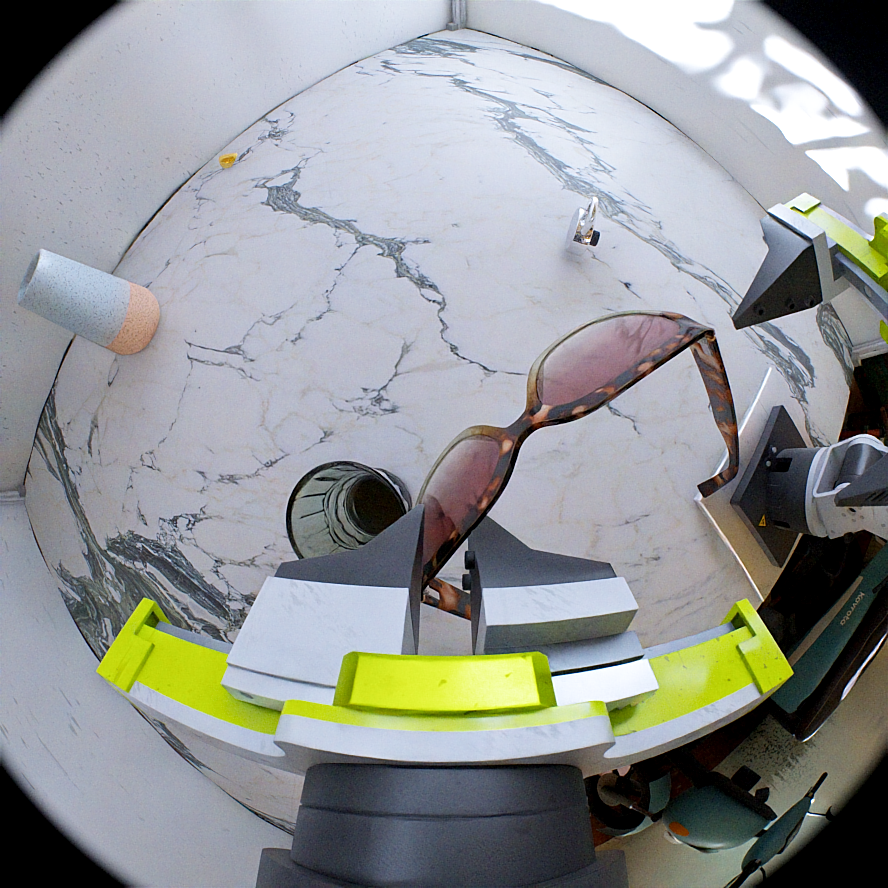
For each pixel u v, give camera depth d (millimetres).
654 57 202
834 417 277
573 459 293
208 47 144
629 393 294
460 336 301
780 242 82
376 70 326
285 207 316
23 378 254
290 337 308
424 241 307
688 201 298
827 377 280
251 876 137
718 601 279
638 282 297
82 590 311
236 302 313
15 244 123
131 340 276
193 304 316
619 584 74
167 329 316
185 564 304
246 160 324
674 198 299
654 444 291
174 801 194
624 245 299
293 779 288
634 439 292
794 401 283
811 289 80
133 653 53
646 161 303
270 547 301
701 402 290
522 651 69
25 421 294
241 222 318
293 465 303
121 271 327
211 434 308
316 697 50
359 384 303
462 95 316
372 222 310
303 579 81
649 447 291
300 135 322
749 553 269
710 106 216
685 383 291
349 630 65
